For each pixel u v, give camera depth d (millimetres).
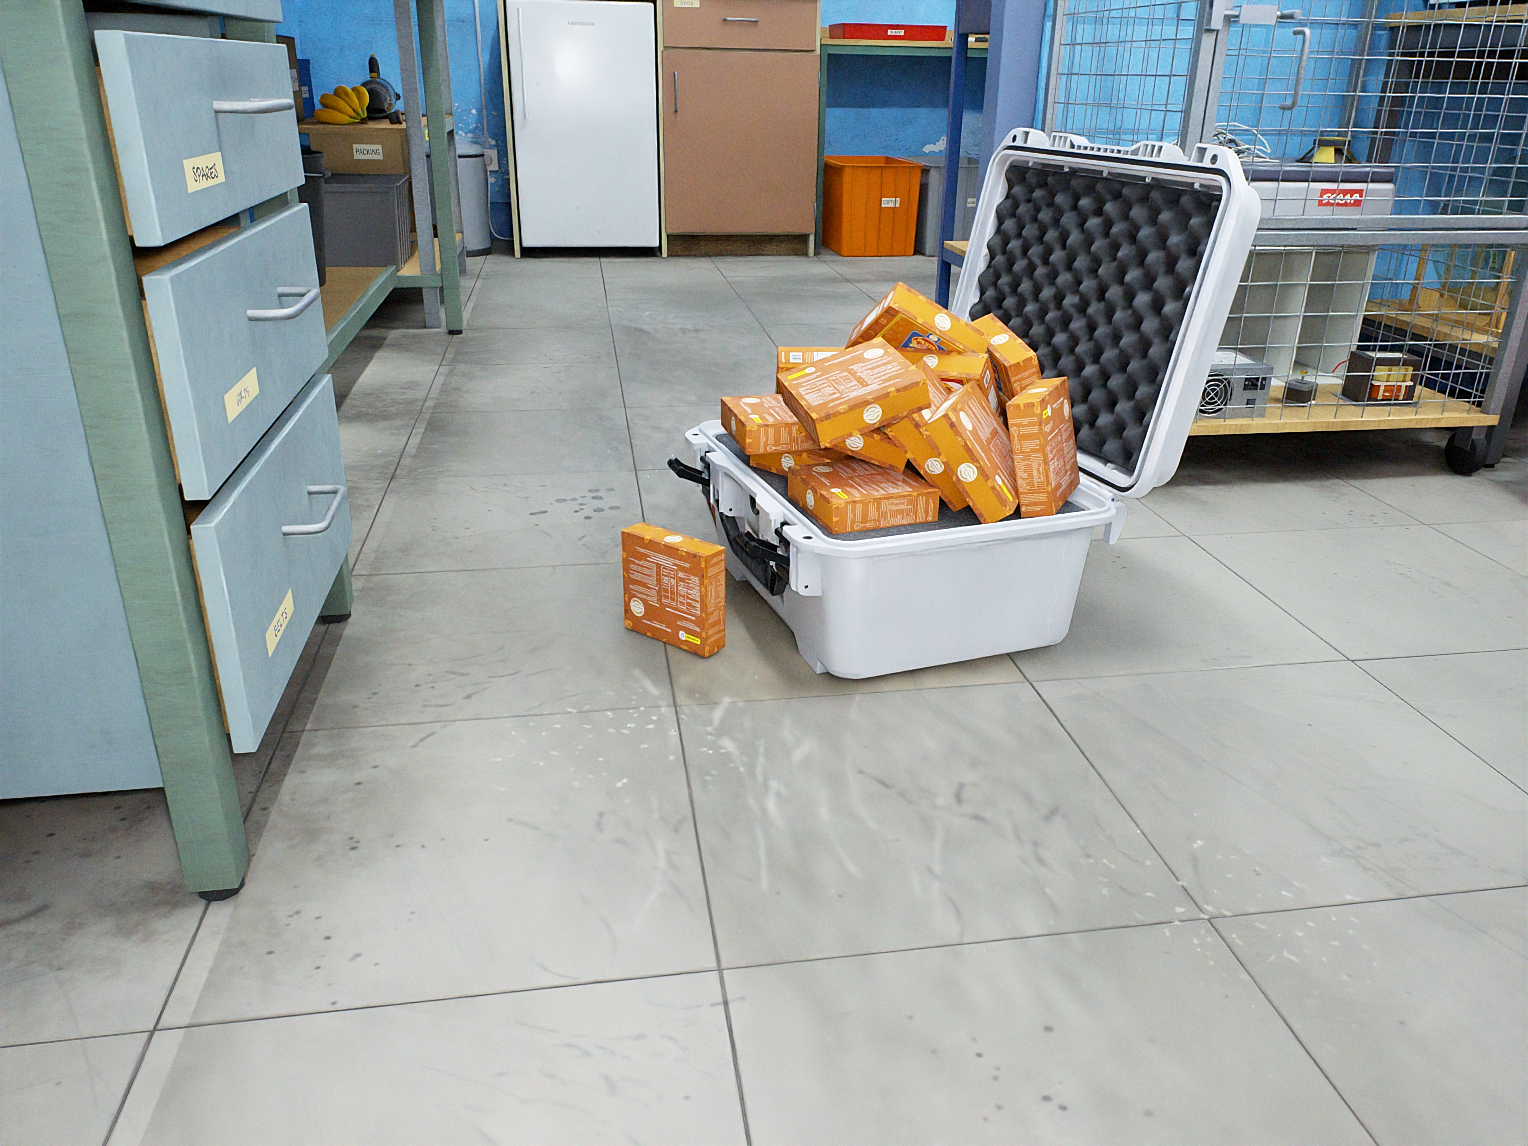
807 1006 850
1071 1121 761
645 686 1286
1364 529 1784
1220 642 1415
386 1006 844
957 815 1073
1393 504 1894
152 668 856
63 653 863
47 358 782
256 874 976
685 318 3209
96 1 874
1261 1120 765
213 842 920
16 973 867
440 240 2852
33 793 902
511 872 985
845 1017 841
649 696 1266
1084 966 894
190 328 819
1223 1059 812
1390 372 1926
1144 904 963
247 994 851
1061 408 1306
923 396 1235
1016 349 1352
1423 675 1349
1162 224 1302
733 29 3972
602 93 3974
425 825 1043
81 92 712
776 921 935
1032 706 1262
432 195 4048
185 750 885
